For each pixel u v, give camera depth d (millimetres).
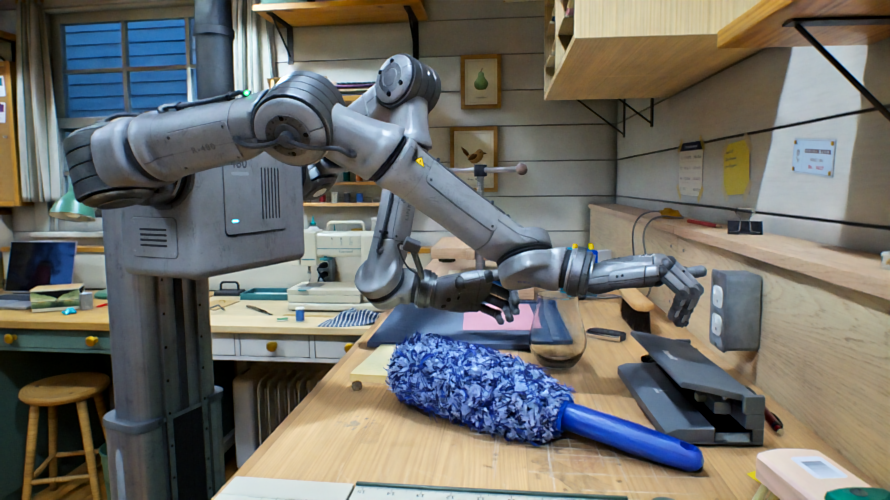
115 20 2452
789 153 868
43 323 1842
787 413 667
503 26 2221
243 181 891
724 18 852
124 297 947
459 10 2233
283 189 978
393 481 528
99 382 2067
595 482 521
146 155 682
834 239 747
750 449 579
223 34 910
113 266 951
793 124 869
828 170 759
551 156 2247
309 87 639
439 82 974
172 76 4359
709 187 1213
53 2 2395
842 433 561
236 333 1794
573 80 1248
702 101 1252
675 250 1124
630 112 1972
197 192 813
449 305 936
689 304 682
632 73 1171
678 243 1105
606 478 528
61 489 2182
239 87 2259
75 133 713
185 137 672
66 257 2242
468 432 631
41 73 2361
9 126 2395
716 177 1172
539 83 2226
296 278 2324
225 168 856
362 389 766
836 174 743
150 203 787
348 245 1947
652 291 1300
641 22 865
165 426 992
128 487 967
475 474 539
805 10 531
